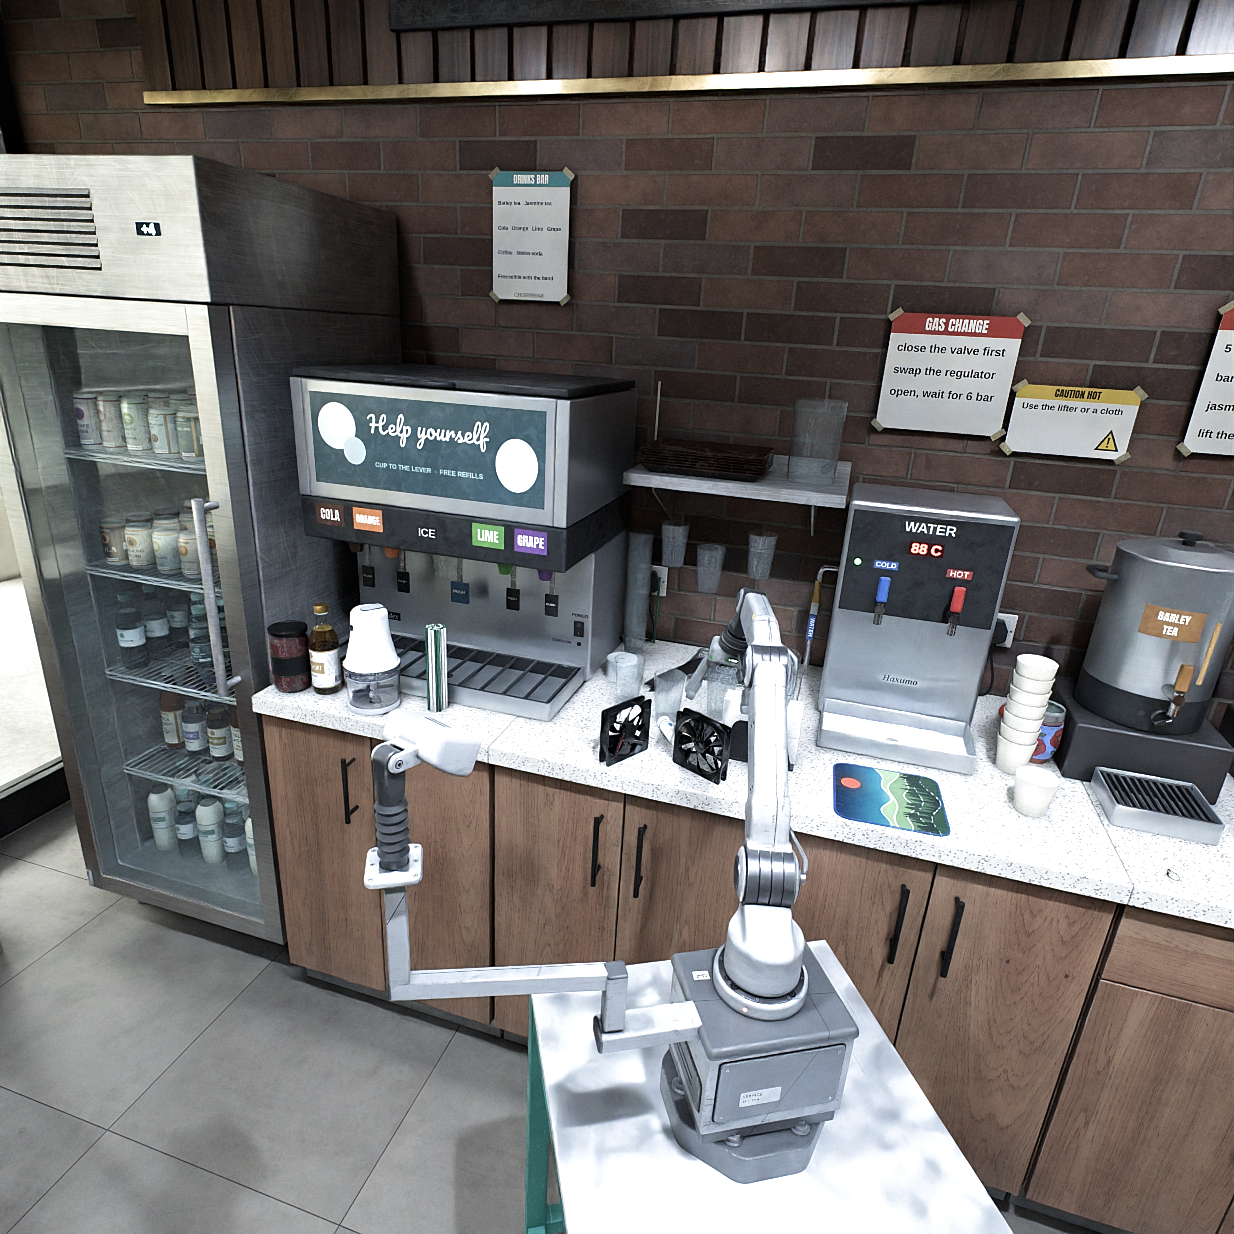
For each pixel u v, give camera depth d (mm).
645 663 2078
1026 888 1384
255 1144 1715
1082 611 1902
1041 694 1558
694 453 1802
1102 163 1620
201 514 1641
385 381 1598
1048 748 1646
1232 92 1527
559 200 1940
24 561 1922
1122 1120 1474
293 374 1794
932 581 1673
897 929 1439
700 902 1607
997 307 1755
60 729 2086
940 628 1704
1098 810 1520
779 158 1790
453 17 1866
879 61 1662
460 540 1697
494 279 2051
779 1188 996
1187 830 1434
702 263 1910
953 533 1630
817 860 1493
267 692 1799
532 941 1783
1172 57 1516
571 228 1976
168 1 2084
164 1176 1643
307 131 2102
